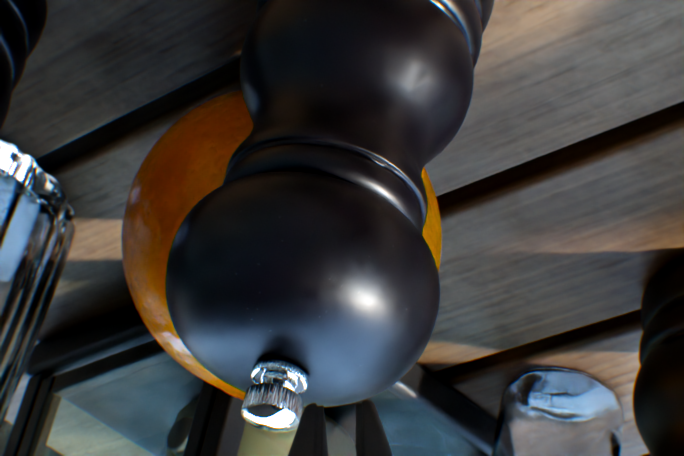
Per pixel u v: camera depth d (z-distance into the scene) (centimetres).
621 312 54.9
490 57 46.6
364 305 36.8
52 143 53.5
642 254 52.3
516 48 46.1
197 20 47.6
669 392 49.6
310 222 36.7
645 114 47.3
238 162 39.6
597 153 49.2
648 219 50.9
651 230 51.2
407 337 37.7
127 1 47.5
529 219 51.9
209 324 37.6
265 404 37.0
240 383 39.0
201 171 44.6
